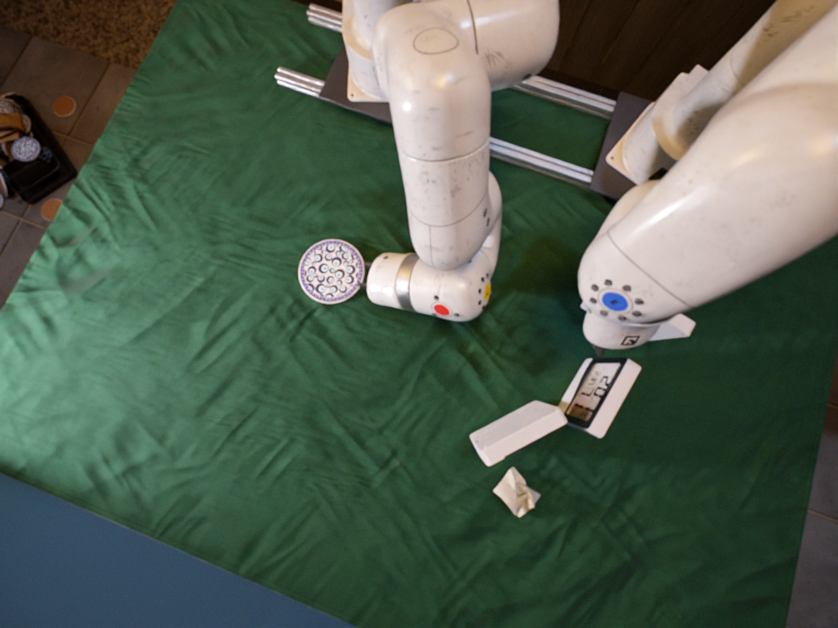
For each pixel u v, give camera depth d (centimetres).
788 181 16.2
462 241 34.5
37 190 155.4
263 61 61.8
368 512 50.1
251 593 46.7
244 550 49.4
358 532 49.7
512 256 56.0
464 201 31.5
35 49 167.2
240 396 52.7
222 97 60.7
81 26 169.4
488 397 52.5
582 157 58.6
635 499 50.2
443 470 50.9
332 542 49.5
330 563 49.1
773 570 48.7
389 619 47.9
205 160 58.8
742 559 48.9
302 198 57.7
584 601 48.2
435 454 51.3
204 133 59.6
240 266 55.9
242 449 51.5
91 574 40.9
